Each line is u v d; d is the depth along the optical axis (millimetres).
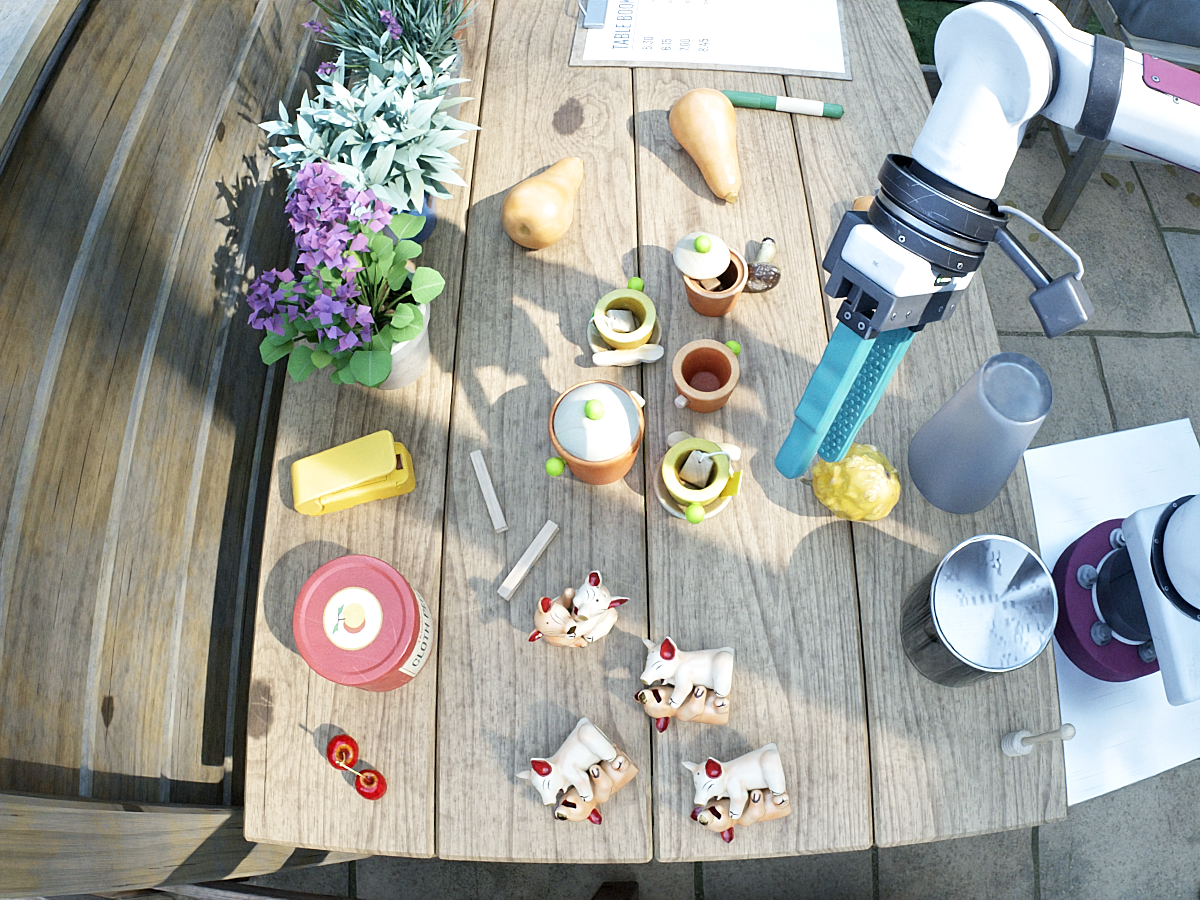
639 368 753
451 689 651
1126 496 856
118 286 655
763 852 590
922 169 381
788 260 787
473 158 863
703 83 883
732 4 930
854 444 656
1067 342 1634
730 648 615
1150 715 761
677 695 606
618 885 1233
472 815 612
